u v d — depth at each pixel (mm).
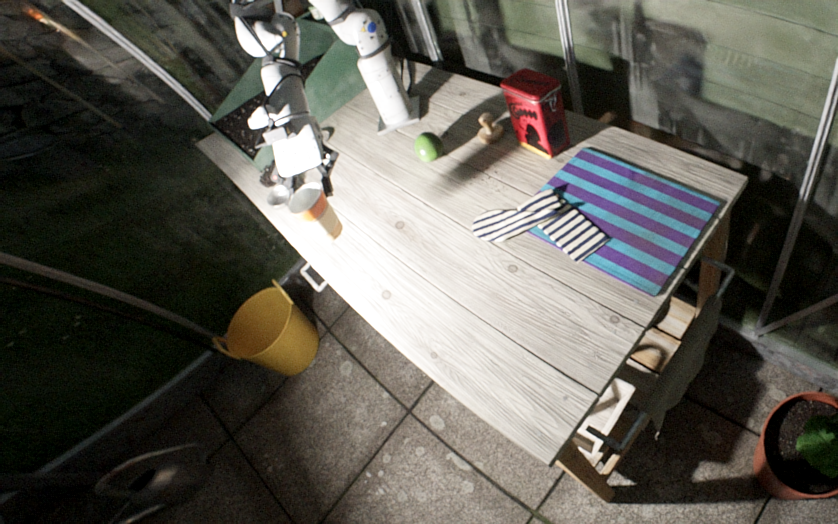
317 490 1291
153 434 1395
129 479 1304
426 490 1325
